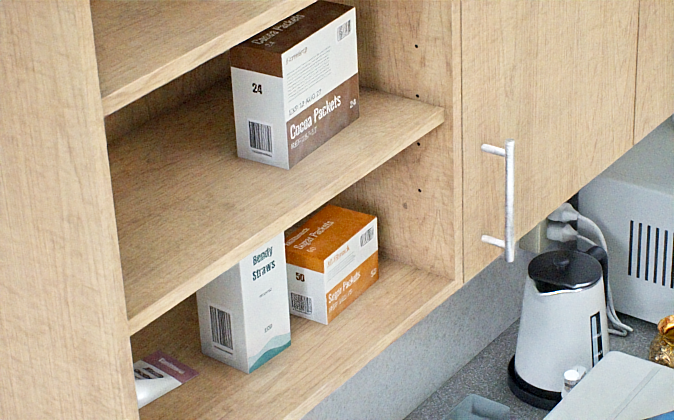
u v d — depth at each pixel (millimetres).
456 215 2101
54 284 1647
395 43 2039
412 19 2009
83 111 1514
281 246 1957
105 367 1653
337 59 1946
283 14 1728
